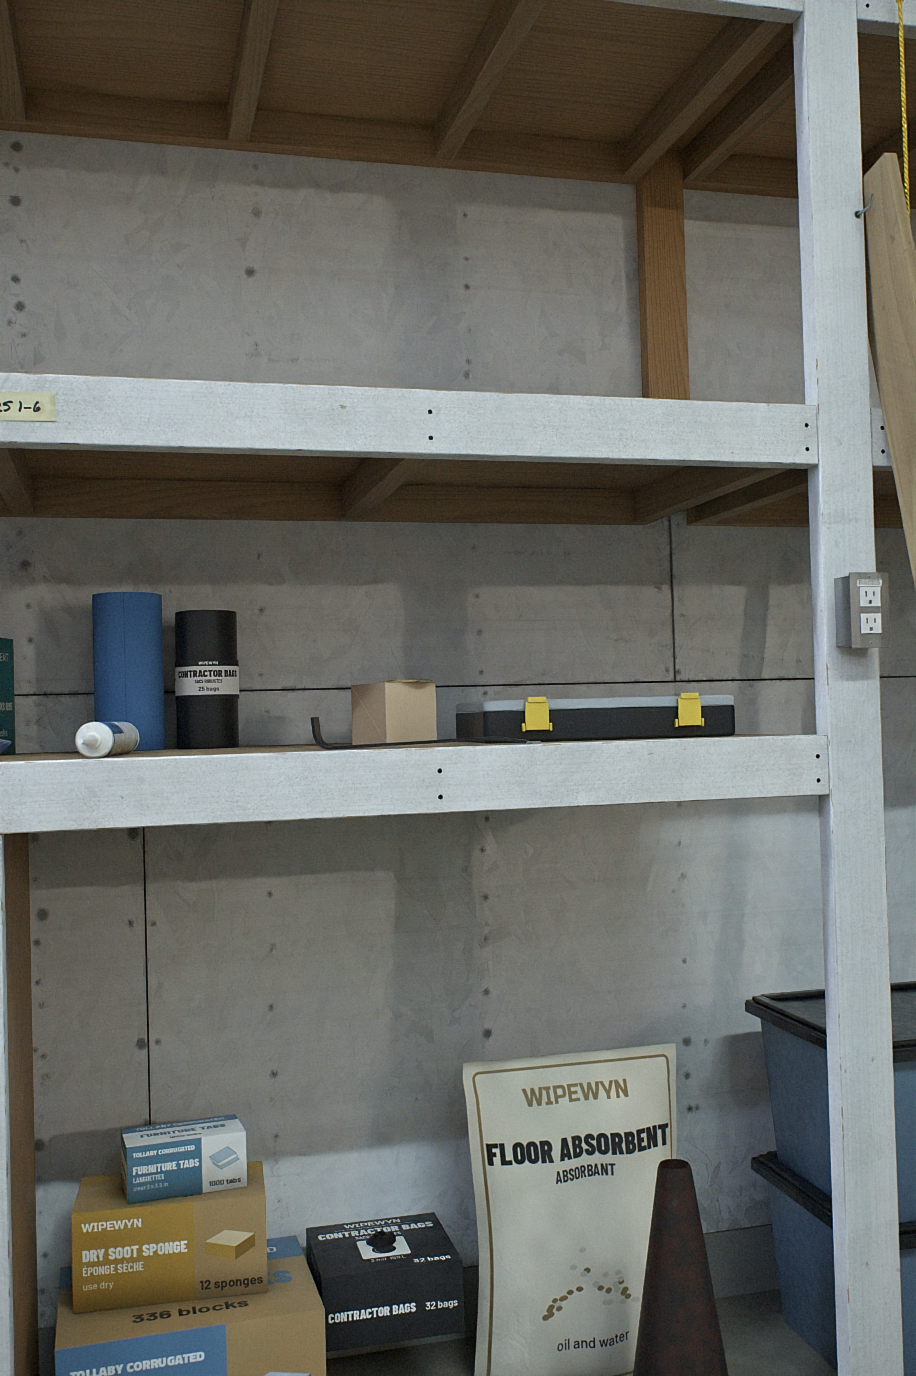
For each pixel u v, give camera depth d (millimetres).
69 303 2272
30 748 2233
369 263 2414
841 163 1927
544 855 2470
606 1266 2207
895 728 2675
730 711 1998
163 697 2187
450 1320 2126
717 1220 2541
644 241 2518
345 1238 2233
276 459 2118
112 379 1647
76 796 1621
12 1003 1824
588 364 2522
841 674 1903
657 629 2544
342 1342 2083
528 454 1789
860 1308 1881
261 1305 2007
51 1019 2229
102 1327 1948
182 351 2321
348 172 2409
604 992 2494
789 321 2637
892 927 2660
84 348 2277
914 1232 2090
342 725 2376
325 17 2033
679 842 2543
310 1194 2337
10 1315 1585
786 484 2177
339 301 2398
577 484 2425
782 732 2608
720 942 2560
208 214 2340
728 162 2569
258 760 1681
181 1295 2027
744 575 2594
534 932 2461
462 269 2461
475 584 2450
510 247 2487
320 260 2391
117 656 2127
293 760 1693
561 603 2494
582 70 2222
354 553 2391
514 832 2456
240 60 2058
